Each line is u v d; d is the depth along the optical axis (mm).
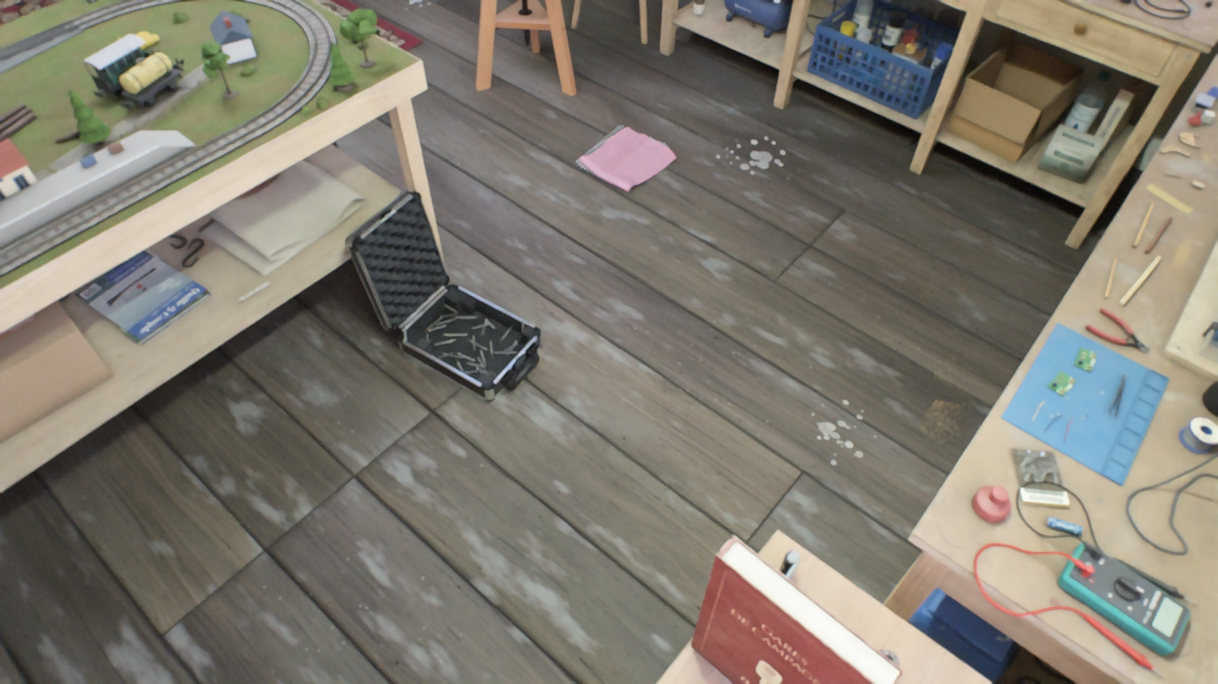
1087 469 1237
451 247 2661
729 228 2744
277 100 1862
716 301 2525
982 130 2749
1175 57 2174
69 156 1719
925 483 2120
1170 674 1036
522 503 2062
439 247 2456
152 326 2011
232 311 2073
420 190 2257
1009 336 2455
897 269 2633
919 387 2323
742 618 836
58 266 1528
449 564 1957
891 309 2518
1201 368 1352
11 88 1884
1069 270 2649
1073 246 2710
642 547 1991
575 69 3357
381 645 1823
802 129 3117
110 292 2083
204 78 1885
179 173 1676
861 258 2663
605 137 3026
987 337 2450
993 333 2461
